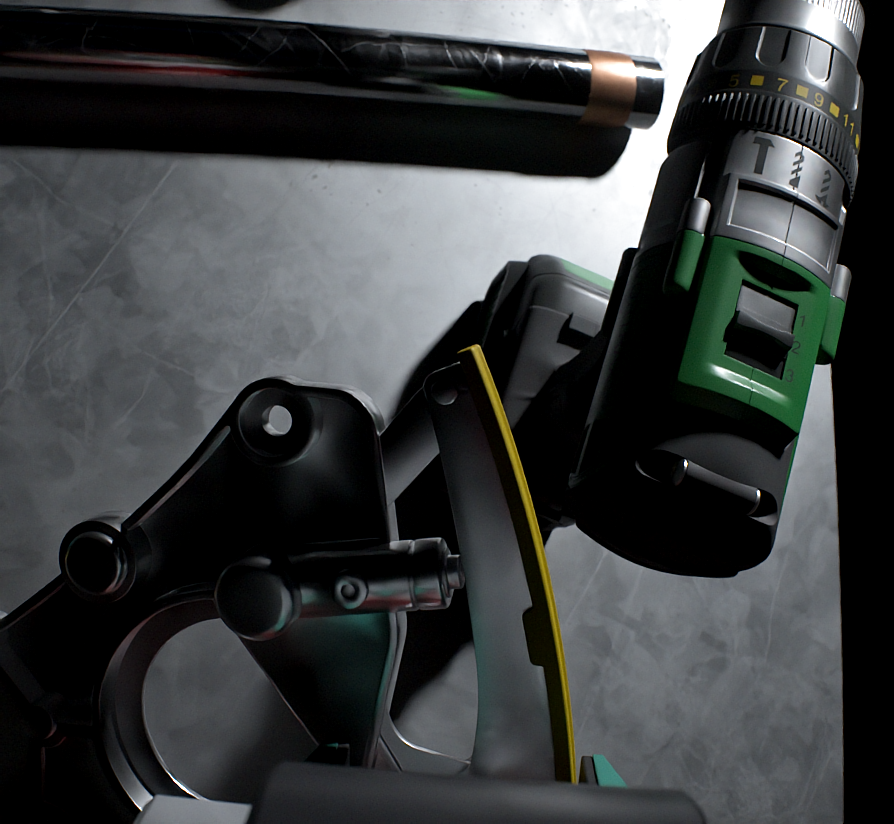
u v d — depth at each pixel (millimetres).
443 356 513
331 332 503
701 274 297
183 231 496
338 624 208
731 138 315
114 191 492
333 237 513
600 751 491
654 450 285
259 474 213
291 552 207
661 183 328
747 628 521
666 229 316
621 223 551
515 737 203
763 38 327
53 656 223
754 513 290
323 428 210
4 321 468
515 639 201
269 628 200
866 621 1504
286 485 212
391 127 532
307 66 493
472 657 486
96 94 500
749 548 291
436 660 482
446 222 528
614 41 574
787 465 296
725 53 332
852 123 325
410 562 201
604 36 573
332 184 518
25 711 217
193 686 455
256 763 454
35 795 221
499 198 537
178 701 452
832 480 549
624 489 286
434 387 197
